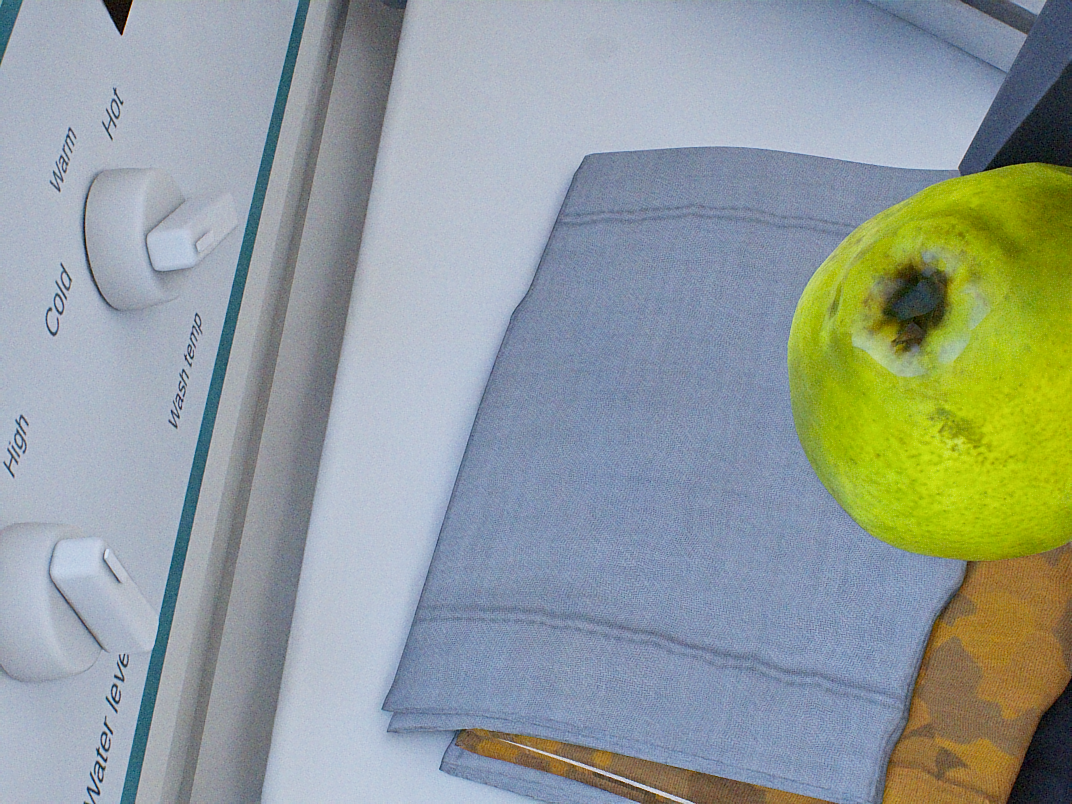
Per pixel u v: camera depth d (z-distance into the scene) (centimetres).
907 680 48.4
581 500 51.4
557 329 55.4
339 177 64.3
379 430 55.0
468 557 51.4
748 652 48.9
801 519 50.9
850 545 50.4
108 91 51.8
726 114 61.2
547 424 53.3
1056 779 48.8
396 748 49.8
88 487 49.1
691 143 60.6
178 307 54.6
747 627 49.2
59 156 49.2
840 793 46.9
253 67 60.5
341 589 52.3
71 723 47.3
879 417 35.3
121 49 52.6
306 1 64.8
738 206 56.9
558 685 48.5
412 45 63.0
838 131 60.8
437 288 57.7
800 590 49.8
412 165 60.2
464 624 50.2
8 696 44.8
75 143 50.0
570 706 48.1
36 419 47.1
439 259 58.2
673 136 60.7
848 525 50.8
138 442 51.8
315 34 65.6
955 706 48.4
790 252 55.9
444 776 49.3
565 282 56.6
